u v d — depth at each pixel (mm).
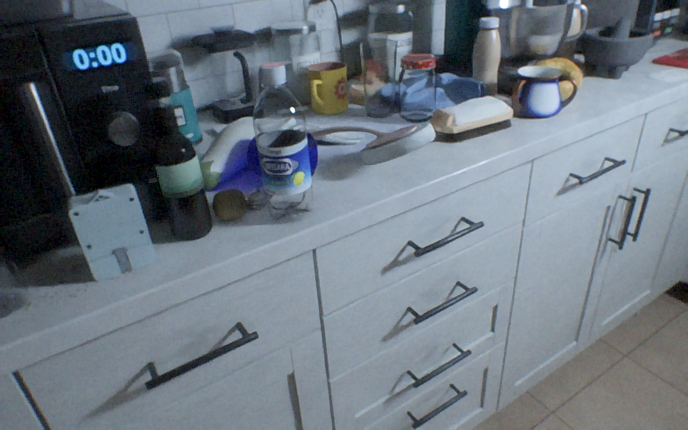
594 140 1068
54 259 673
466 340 1120
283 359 803
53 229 659
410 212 832
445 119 922
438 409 1082
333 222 722
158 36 1075
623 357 1625
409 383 1050
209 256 658
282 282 736
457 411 1234
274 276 723
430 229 879
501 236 1015
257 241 683
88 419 645
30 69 575
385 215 777
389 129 1017
